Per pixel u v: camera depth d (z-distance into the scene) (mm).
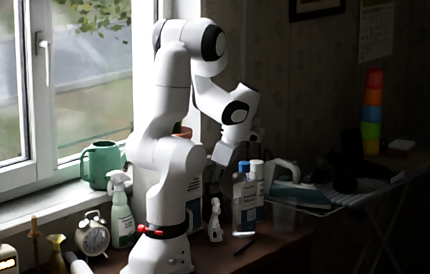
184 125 3101
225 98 2827
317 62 3528
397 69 4045
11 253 2370
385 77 3972
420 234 4251
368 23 3755
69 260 2547
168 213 2502
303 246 2853
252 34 3177
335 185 3182
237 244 2745
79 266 2460
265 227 2878
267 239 2783
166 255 2493
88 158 2733
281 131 3426
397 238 4344
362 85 3829
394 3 3896
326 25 3530
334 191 3207
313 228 2869
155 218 2513
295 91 3448
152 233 2506
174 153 2426
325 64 3575
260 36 3215
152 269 2473
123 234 2691
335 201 3120
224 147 2916
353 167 3162
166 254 2494
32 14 2540
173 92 2428
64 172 2780
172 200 2491
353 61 3736
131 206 2776
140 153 2491
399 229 4325
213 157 2936
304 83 3485
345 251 3988
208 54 2470
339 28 3607
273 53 3294
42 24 2575
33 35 2558
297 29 3383
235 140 2937
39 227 2581
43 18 2574
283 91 3387
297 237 2798
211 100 2843
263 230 2854
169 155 2432
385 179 3296
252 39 3183
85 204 2653
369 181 3312
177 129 2988
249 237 2798
